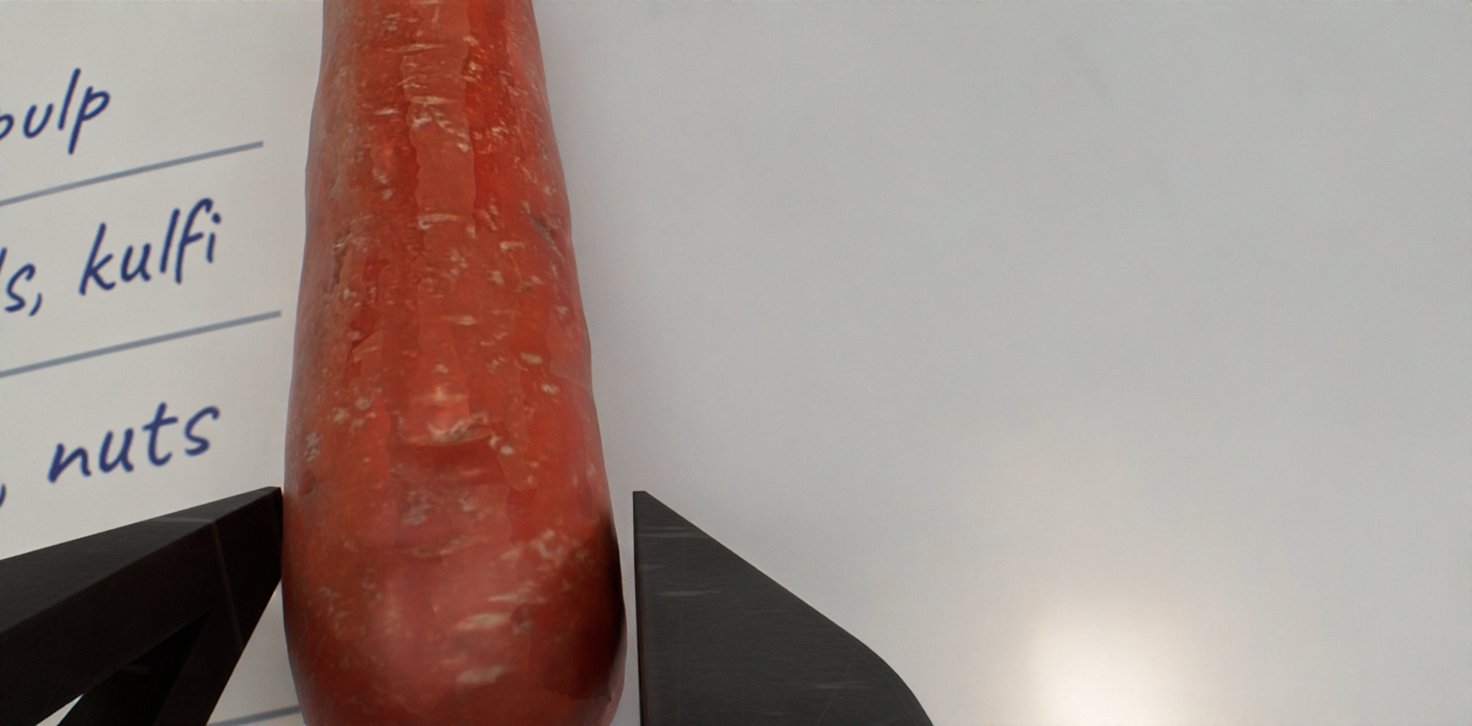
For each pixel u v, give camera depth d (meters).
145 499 0.166
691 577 0.111
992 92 0.185
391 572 0.122
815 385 0.172
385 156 0.142
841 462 0.168
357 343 0.132
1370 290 0.175
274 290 0.175
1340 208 0.179
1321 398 0.171
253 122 0.183
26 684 0.096
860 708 0.082
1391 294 0.175
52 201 0.180
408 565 0.122
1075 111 0.184
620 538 0.166
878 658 0.091
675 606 0.103
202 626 0.126
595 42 0.188
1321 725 0.158
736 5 0.190
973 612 0.162
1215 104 0.184
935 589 0.163
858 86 0.186
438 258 0.136
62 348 0.173
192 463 0.168
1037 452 0.169
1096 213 0.179
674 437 0.170
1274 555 0.164
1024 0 0.190
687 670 0.089
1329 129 0.183
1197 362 0.172
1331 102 0.184
